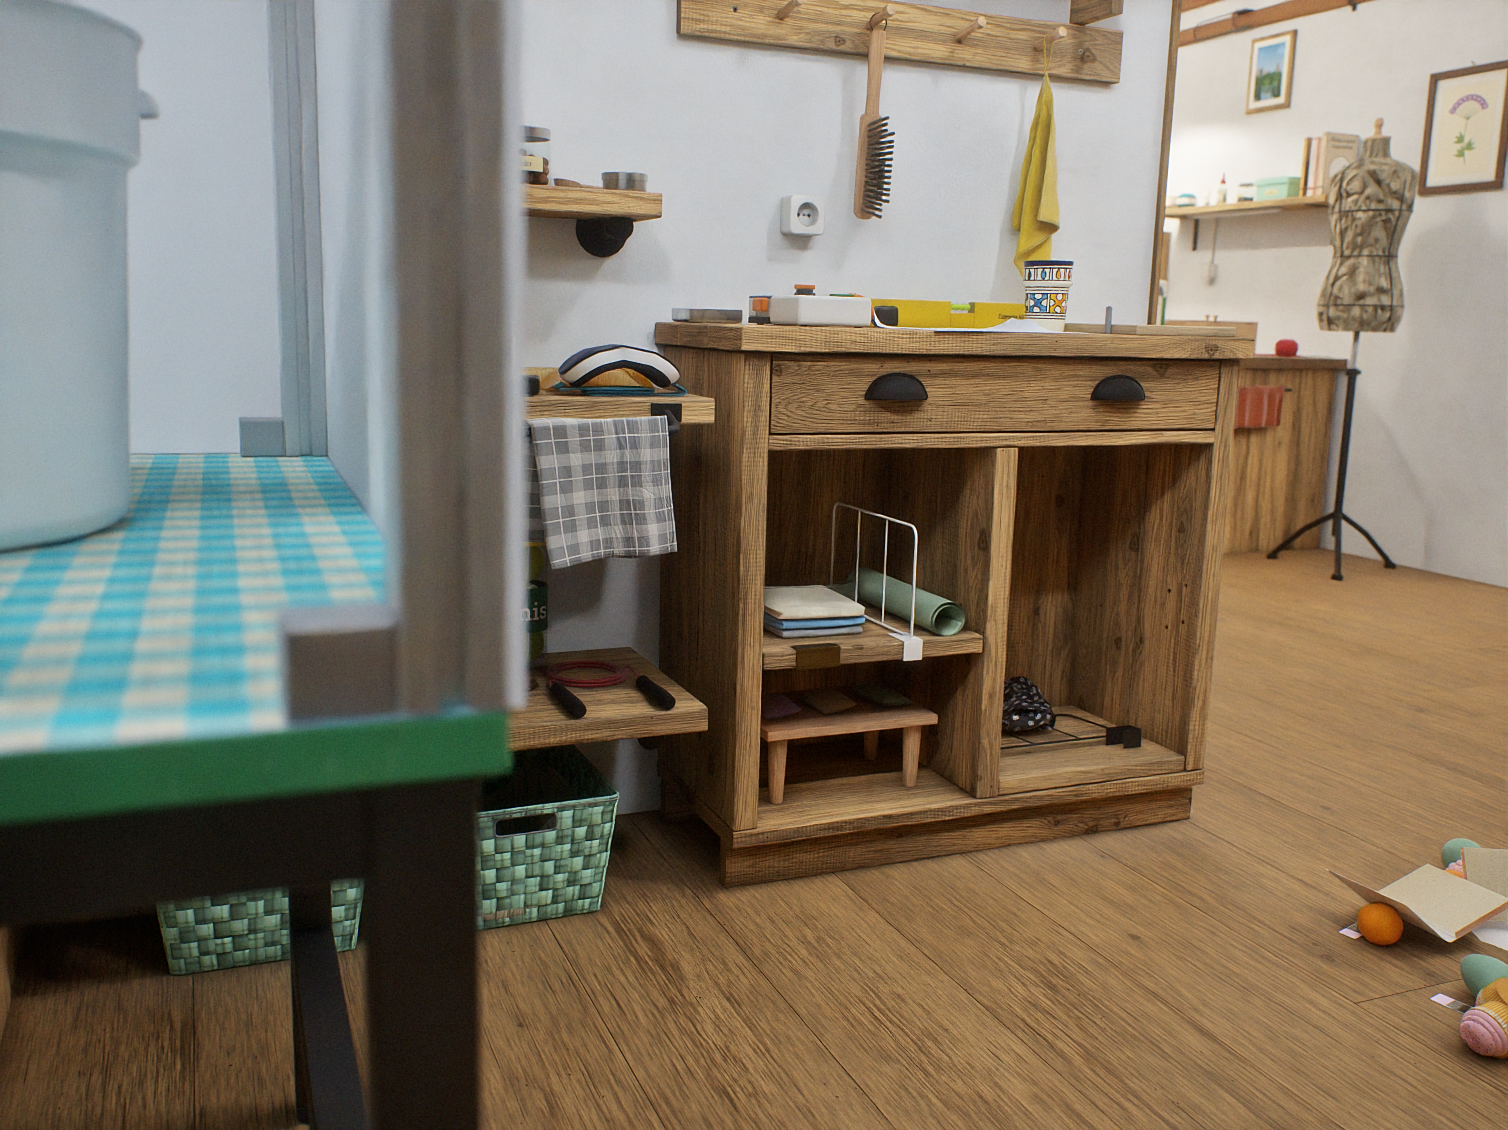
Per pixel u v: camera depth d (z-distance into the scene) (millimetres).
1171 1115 1476
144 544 819
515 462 488
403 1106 526
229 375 1307
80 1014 1622
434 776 497
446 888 517
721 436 1957
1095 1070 1560
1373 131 5057
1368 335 5118
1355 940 1913
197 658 562
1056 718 2504
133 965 1744
